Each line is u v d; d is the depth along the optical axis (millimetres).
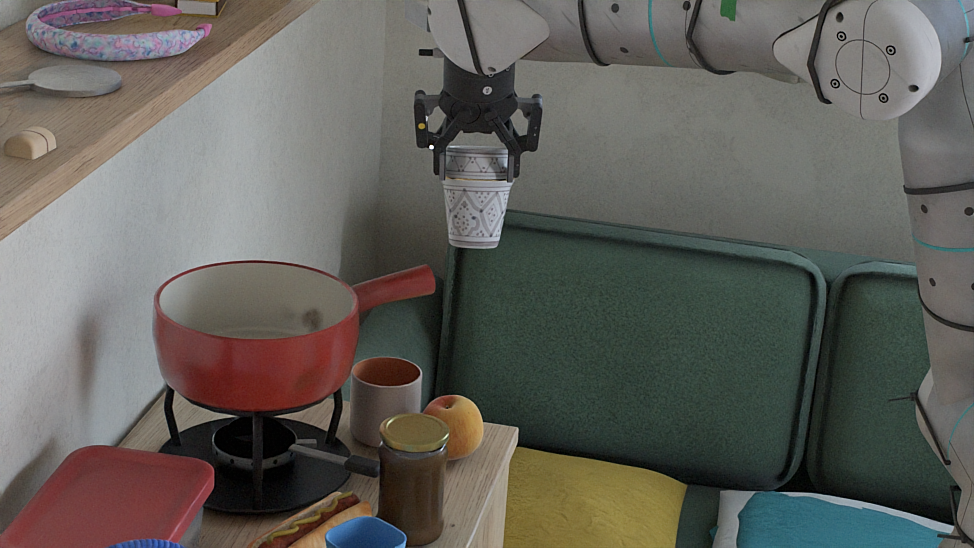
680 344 2592
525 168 2946
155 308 1773
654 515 2397
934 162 1428
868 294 2568
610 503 2373
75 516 1625
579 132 2903
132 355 1960
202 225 2135
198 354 1729
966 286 1467
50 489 1659
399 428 1741
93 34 1450
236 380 1729
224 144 2175
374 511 1826
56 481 1674
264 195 2369
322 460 1904
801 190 2862
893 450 2579
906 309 2545
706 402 2611
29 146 1220
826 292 2606
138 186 1908
